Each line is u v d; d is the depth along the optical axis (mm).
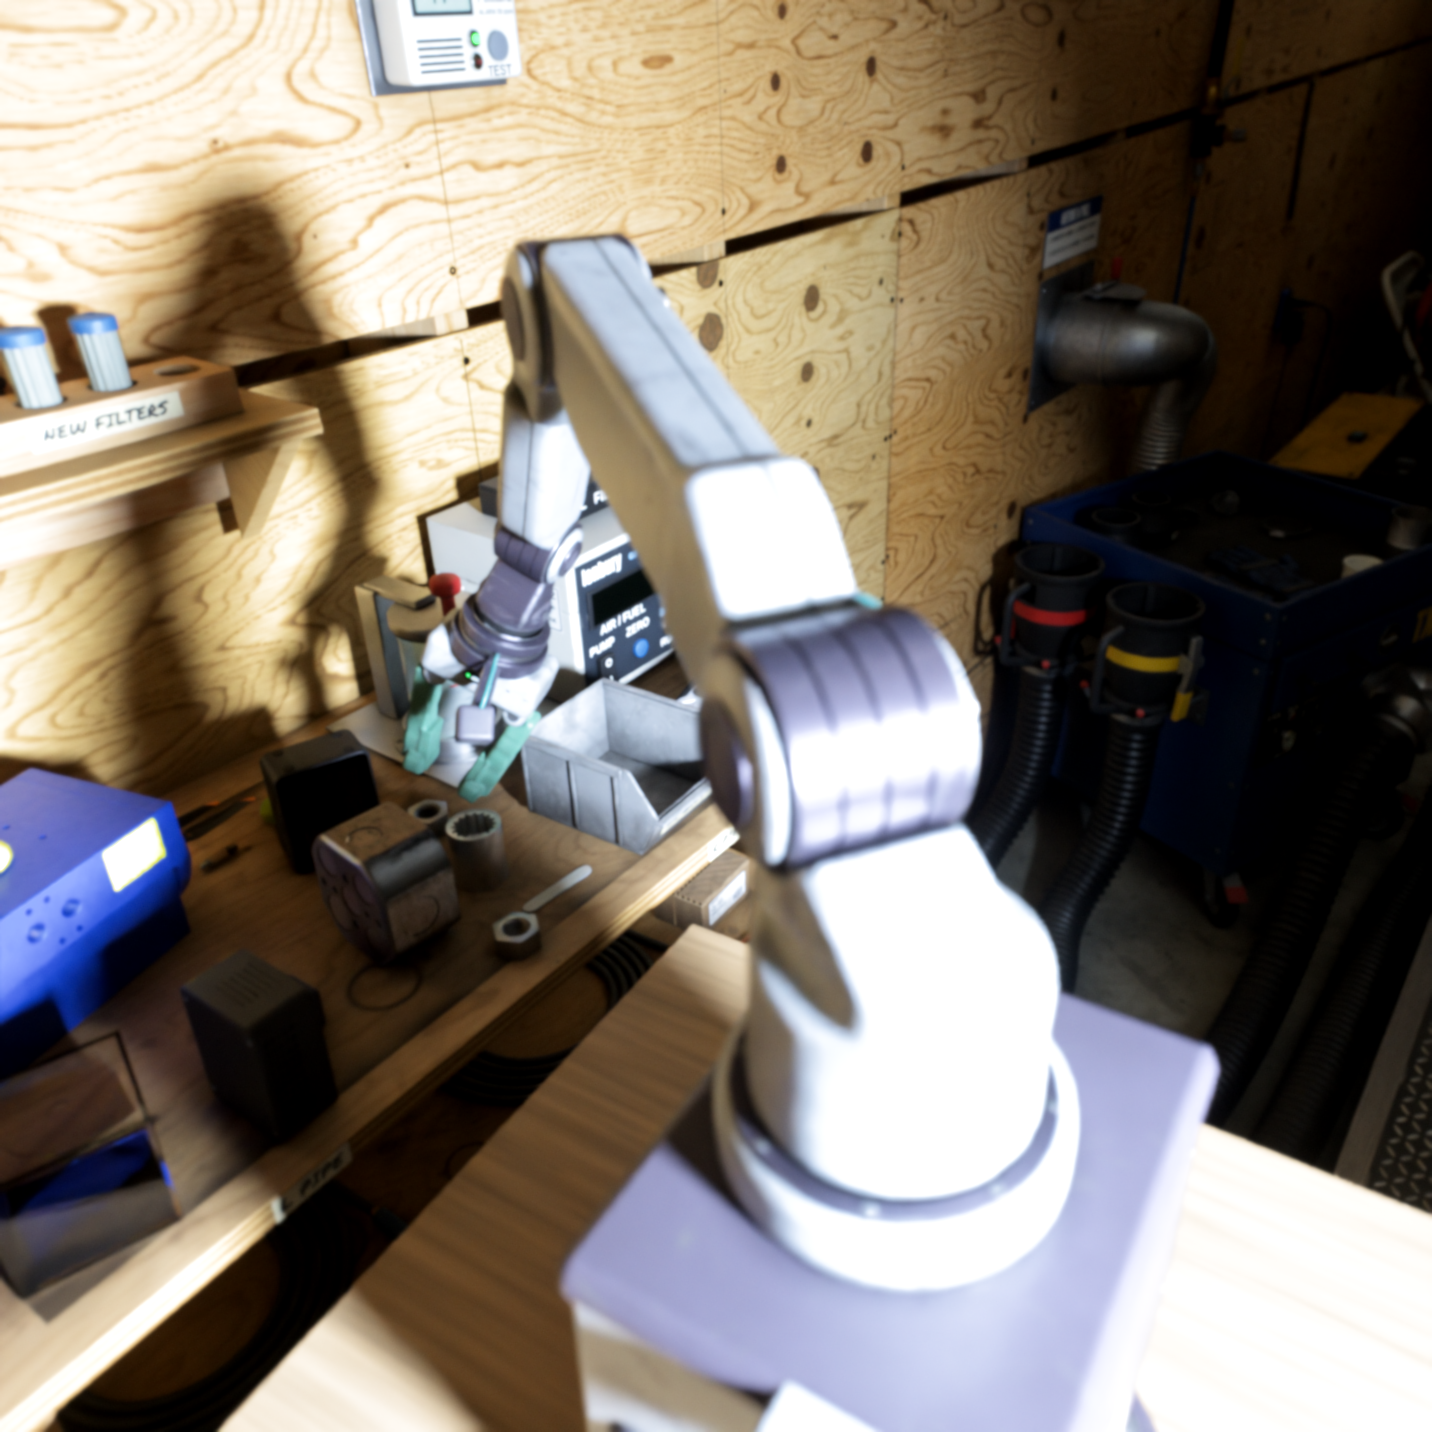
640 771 1052
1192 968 2206
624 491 508
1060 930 2172
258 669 1088
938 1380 366
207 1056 737
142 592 983
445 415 1175
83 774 988
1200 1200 670
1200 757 2174
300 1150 725
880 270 1728
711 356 1476
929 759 383
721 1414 392
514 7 1114
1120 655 2032
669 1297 389
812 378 1666
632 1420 426
